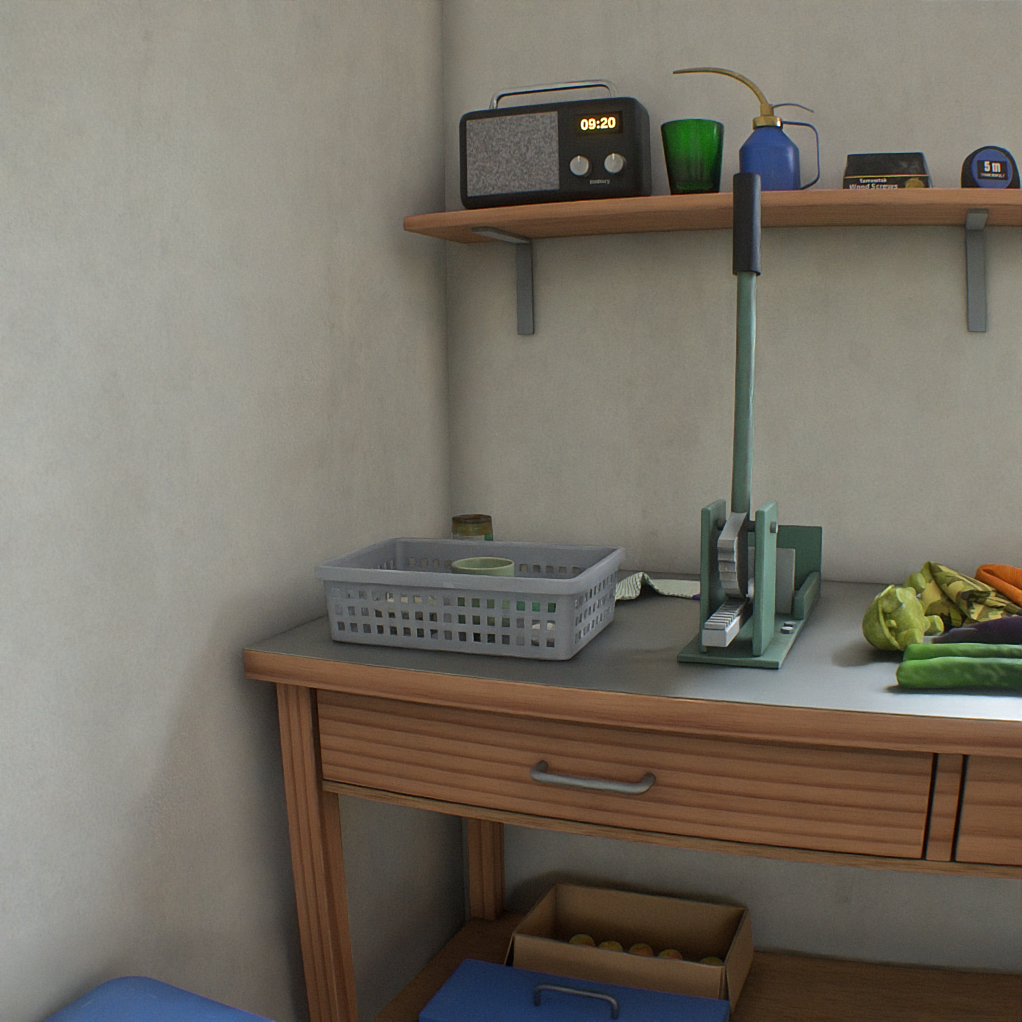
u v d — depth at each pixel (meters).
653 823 0.983
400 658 1.066
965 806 0.859
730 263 1.395
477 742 1.048
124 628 0.967
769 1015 1.303
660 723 0.930
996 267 1.251
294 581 1.234
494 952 1.512
